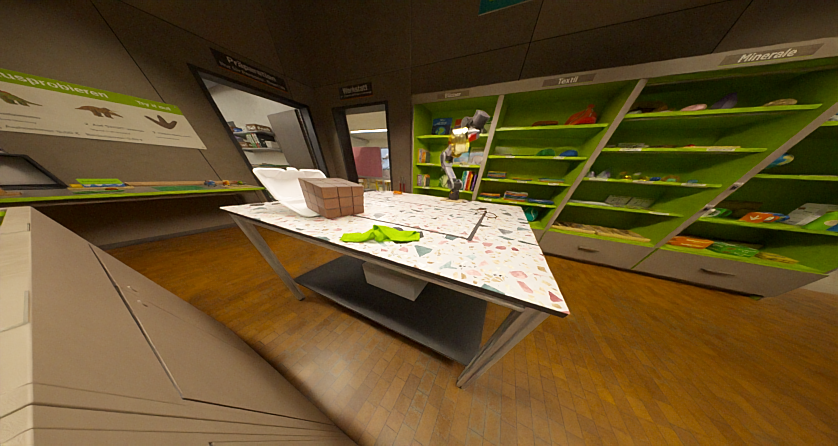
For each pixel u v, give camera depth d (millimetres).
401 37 1608
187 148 1589
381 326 874
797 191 1159
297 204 595
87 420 98
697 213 1147
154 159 1462
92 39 1126
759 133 985
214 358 318
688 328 978
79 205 1262
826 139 1020
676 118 1018
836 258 1037
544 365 738
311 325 856
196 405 173
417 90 1792
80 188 1091
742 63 806
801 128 841
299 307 960
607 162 1475
